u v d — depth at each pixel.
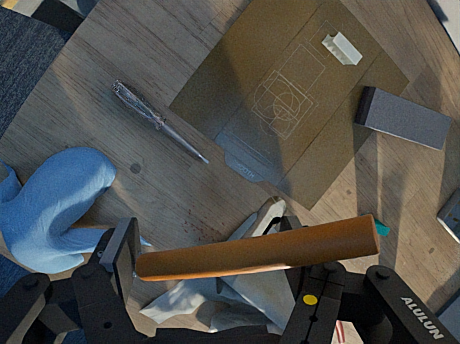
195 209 0.386
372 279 0.096
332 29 0.348
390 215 0.457
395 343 0.080
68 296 0.090
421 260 0.509
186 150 0.360
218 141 0.364
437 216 0.478
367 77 0.376
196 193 0.380
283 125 0.374
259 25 0.331
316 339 0.068
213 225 0.398
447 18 0.361
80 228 0.335
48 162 0.310
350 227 0.090
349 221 0.092
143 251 0.390
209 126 0.356
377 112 0.366
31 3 0.266
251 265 0.104
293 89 0.362
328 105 0.378
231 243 0.111
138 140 0.345
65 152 0.324
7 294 0.081
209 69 0.336
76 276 0.092
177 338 0.075
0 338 0.066
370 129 0.401
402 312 0.082
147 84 0.328
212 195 0.385
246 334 0.078
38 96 0.305
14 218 0.257
